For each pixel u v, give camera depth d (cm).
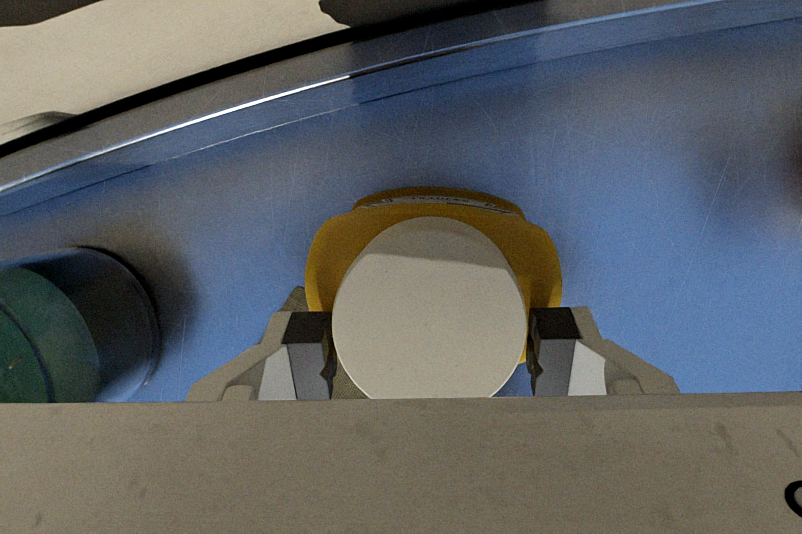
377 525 8.5
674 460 9.4
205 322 27.8
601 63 23.8
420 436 9.9
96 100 18.4
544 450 9.6
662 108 24.3
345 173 25.5
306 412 10.5
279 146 25.2
